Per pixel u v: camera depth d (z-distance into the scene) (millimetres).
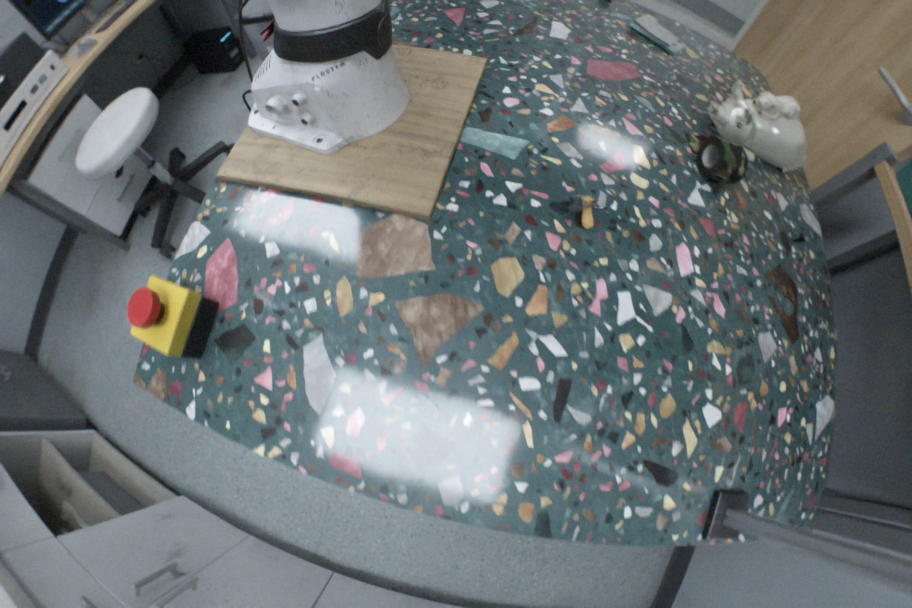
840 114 387
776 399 287
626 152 368
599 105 390
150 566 441
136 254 1129
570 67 411
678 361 300
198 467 921
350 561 866
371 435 280
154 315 230
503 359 300
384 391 290
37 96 457
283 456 272
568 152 363
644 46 448
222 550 659
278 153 343
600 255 328
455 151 358
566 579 853
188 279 314
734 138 373
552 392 292
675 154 373
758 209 358
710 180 365
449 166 353
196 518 738
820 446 266
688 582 716
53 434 625
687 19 1628
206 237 328
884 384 336
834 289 549
